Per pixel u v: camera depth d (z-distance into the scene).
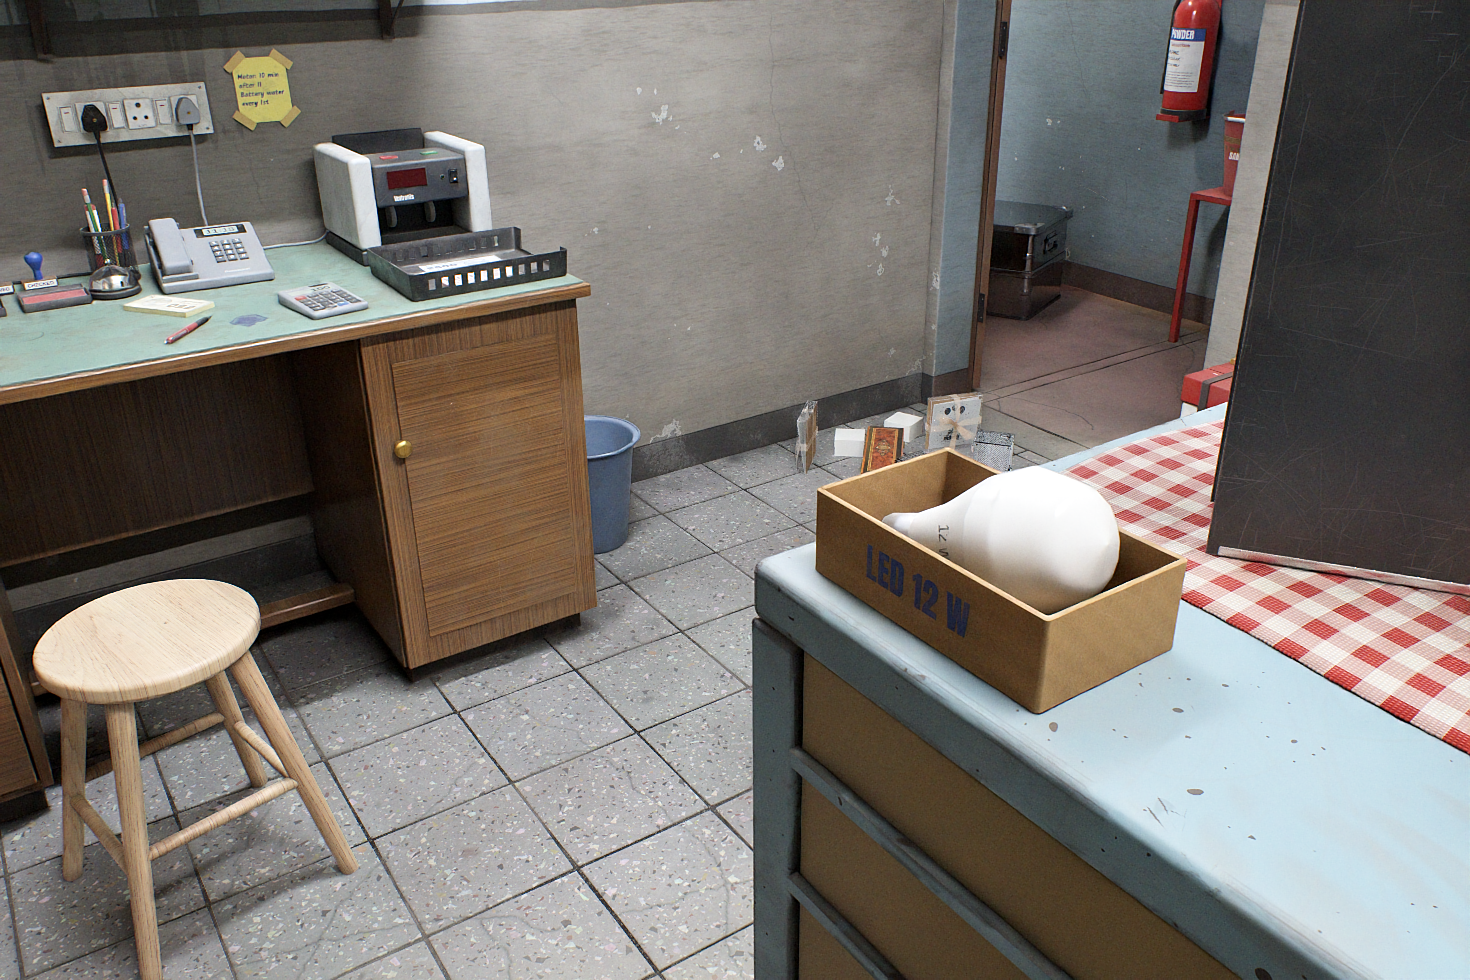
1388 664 0.445
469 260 2.258
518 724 2.204
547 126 2.676
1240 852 0.358
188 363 1.807
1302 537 0.505
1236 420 0.496
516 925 1.758
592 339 2.936
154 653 1.619
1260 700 0.428
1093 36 4.443
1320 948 0.325
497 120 2.606
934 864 0.469
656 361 3.065
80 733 1.738
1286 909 0.337
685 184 2.929
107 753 2.140
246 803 1.726
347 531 2.389
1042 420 3.528
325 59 2.364
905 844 0.479
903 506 0.533
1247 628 0.468
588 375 2.965
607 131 2.762
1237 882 0.347
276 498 2.508
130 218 2.270
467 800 2.016
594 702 2.264
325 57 2.363
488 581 2.281
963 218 3.430
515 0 2.535
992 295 4.451
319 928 1.757
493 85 2.573
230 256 2.176
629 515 2.987
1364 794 0.381
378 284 2.142
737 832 1.937
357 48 2.391
